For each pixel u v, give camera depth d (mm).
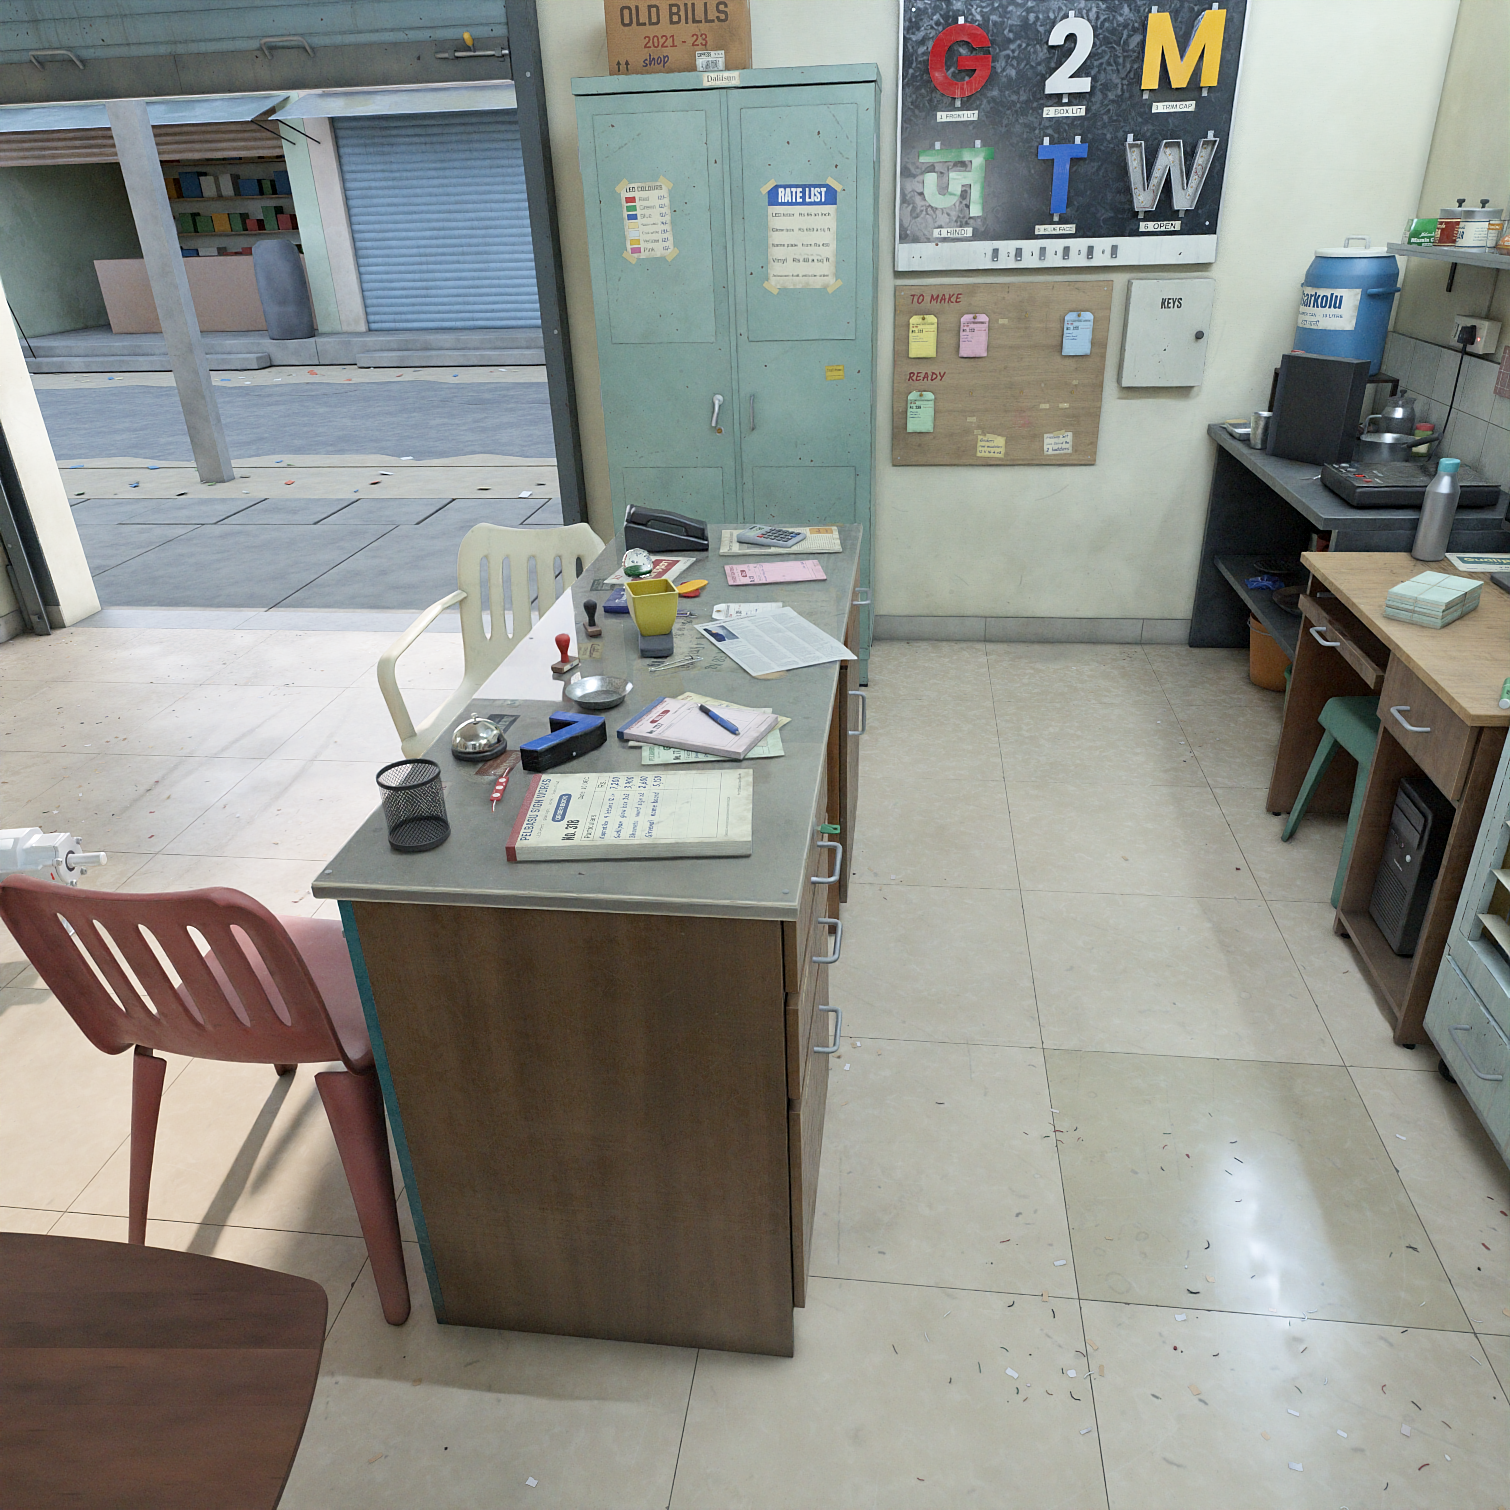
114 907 1513
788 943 1413
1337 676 2983
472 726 1715
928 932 2736
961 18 3550
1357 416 3283
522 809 1529
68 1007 1691
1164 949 2646
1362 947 2503
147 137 6749
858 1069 2317
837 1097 2248
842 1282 1866
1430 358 3490
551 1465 1611
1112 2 3484
